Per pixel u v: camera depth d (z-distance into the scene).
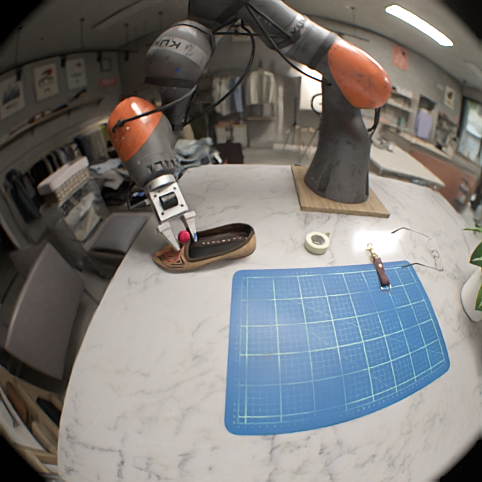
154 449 0.141
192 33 0.218
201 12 0.211
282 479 0.108
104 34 1.336
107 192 1.404
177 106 0.366
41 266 0.641
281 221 0.499
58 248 1.759
